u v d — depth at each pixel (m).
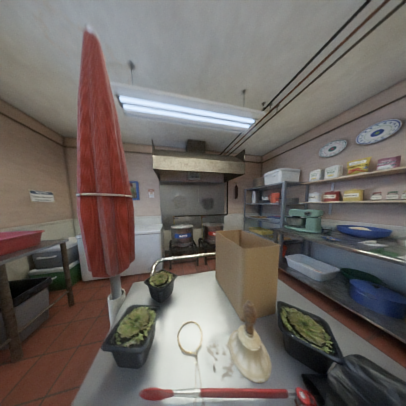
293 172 1.606
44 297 0.912
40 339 0.795
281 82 0.937
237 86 0.965
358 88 0.992
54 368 0.653
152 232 1.472
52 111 1.202
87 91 0.268
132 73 0.816
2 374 0.632
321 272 1.201
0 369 0.651
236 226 2.417
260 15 0.602
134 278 1.442
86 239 0.277
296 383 0.192
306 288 1.244
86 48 0.270
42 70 0.836
